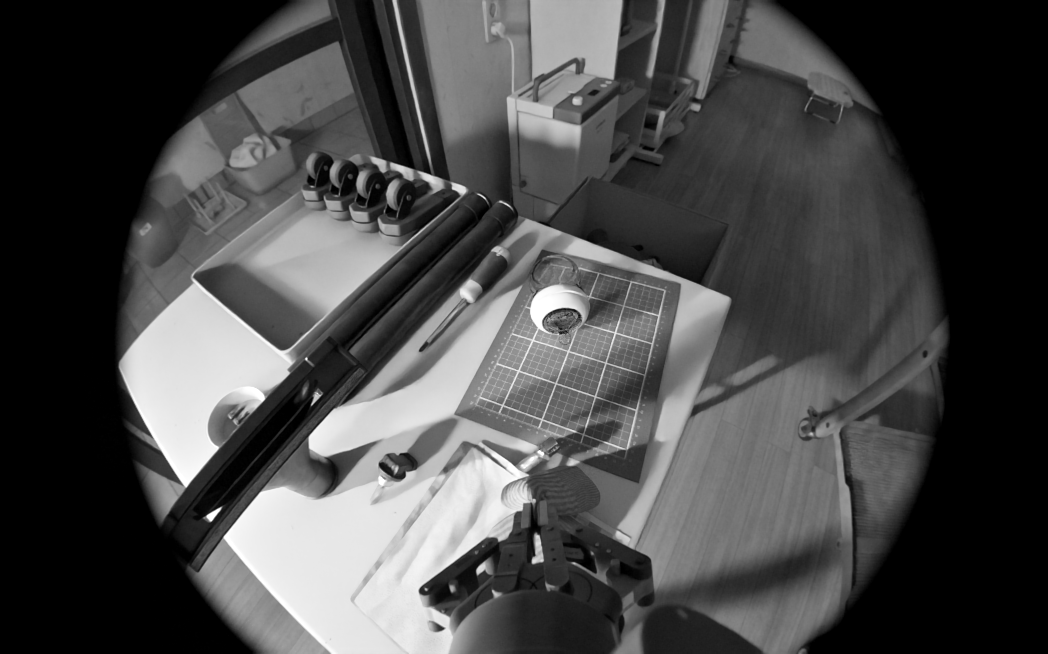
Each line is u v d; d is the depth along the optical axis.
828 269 1.410
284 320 0.504
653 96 2.282
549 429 0.410
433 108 0.963
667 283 0.532
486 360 0.463
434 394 0.439
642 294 0.521
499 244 0.589
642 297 0.518
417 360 0.467
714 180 1.765
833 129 2.204
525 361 0.461
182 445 0.399
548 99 1.015
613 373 0.449
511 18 1.047
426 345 0.471
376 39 0.785
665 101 2.266
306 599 0.314
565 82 1.093
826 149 2.016
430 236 0.545
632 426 0.410
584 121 0.992
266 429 0.305
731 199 1.674
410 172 0.669
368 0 0.706
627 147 1.720
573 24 1.058
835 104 2.510
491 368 0.456
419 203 0.594
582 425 0.412
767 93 2.496
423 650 0.291
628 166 1.832
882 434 0.867
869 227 1.581
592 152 1.140
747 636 0.742
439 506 0.363
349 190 0.596
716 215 1.602
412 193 0.545
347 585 0.323
